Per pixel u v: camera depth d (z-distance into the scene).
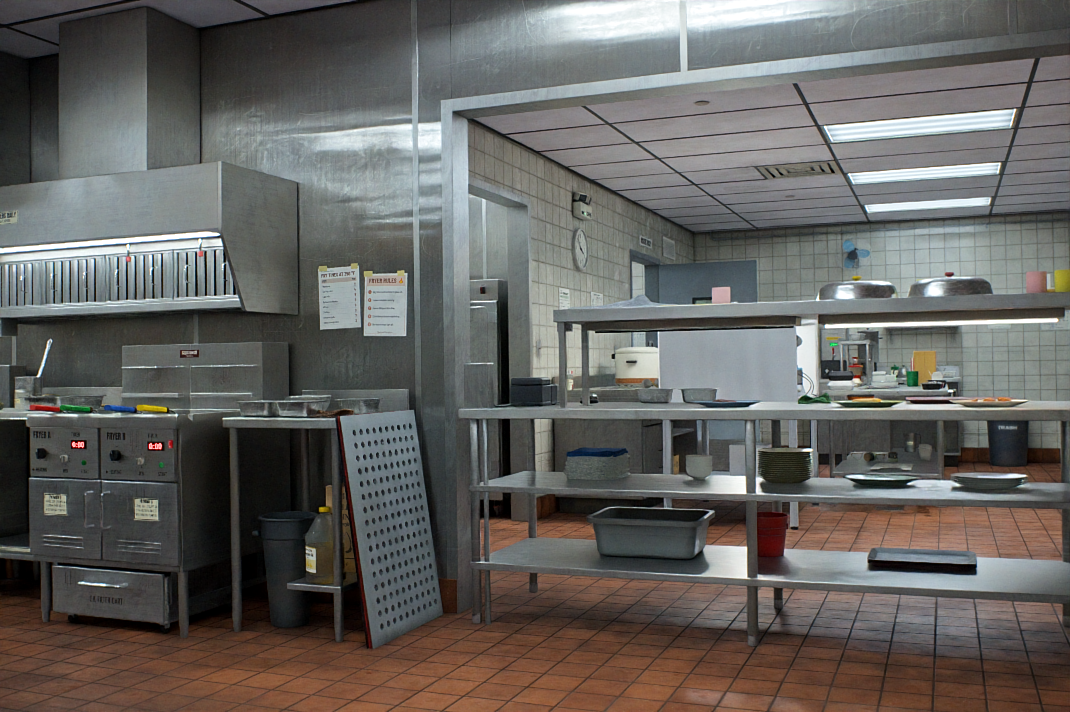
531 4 4.429
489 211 8.272
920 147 7.409
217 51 5.037
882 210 10.543
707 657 3.793
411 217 4.636
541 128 6.692
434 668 3.706
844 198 9.684
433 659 3.822
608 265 8.994
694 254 12.071
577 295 8.222
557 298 7.798
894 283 11.253
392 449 4.340
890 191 9.315
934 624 4.198
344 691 3.449
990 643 3.892
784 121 6.578
